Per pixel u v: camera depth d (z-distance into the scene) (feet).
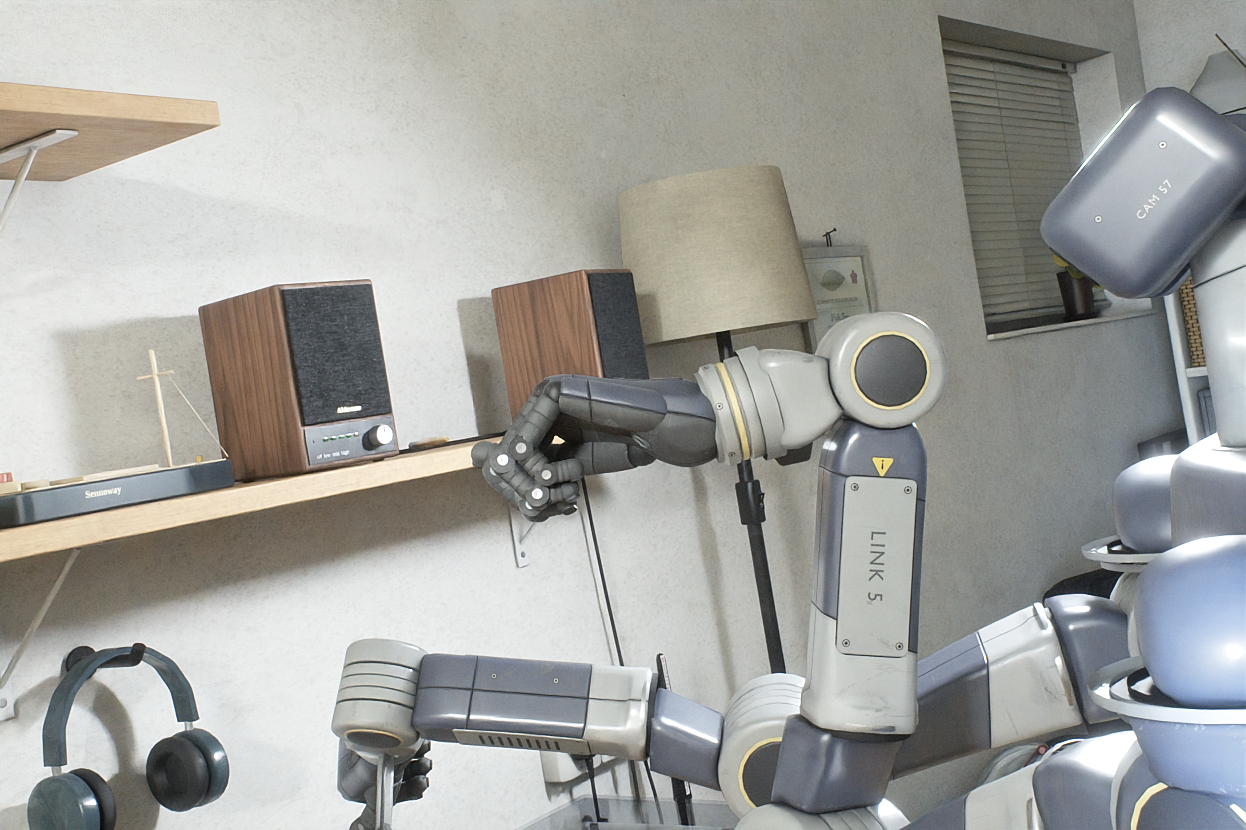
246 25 5.565
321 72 5.819
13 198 4.353
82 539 3.880
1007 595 10.014
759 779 3.490
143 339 5.038
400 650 3.666
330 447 4.771
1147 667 2.079
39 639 4.628
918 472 2.756
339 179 5.814
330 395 4.781
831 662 2.761
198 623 5.060
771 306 6.522
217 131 5.393
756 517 6.842
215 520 5.162
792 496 8.097
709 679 7.278
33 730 4.581
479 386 6.272
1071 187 2.614
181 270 5.191
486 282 6.393
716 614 7.396
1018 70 12.269
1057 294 12.325
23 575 4.613
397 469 4.750
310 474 4.584
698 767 3.551
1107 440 11.782
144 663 4.888
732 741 3.498
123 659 4.553
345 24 5.955
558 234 6.819
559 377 2.796
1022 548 10.301
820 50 8.994
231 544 5.200
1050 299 12.207
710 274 6.494
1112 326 12.197
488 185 6.487
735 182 6.554
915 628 2.771
